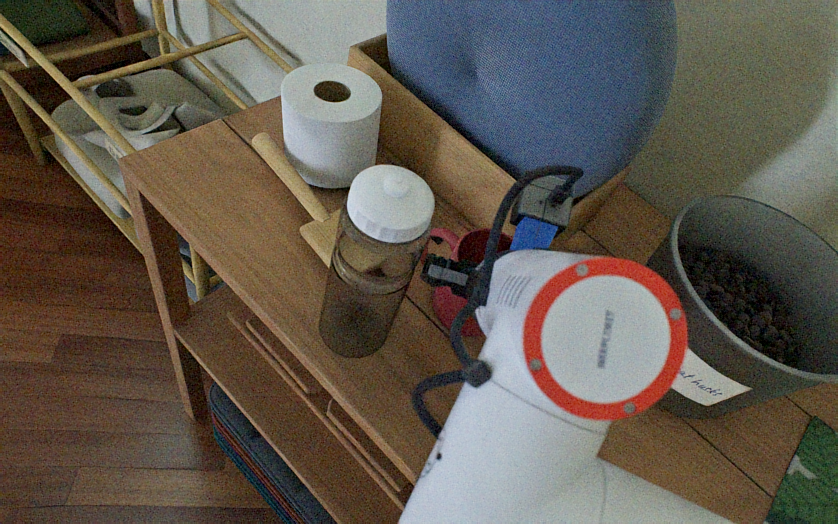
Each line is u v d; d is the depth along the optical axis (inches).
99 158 56.82
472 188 26.76
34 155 60.48
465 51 23.85
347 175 26.39
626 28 19.75
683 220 23.02
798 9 24.20
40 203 58.97
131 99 60.42
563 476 10.95
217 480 48.24
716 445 24.41
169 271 31.58
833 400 27.49
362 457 33.68
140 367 51.99
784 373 19.12
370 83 25.87
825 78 24.75
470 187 26.82
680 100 29.24
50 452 46.48
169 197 24.70
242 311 37.13
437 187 28.47
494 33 22.50
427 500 11.58
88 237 58.12
